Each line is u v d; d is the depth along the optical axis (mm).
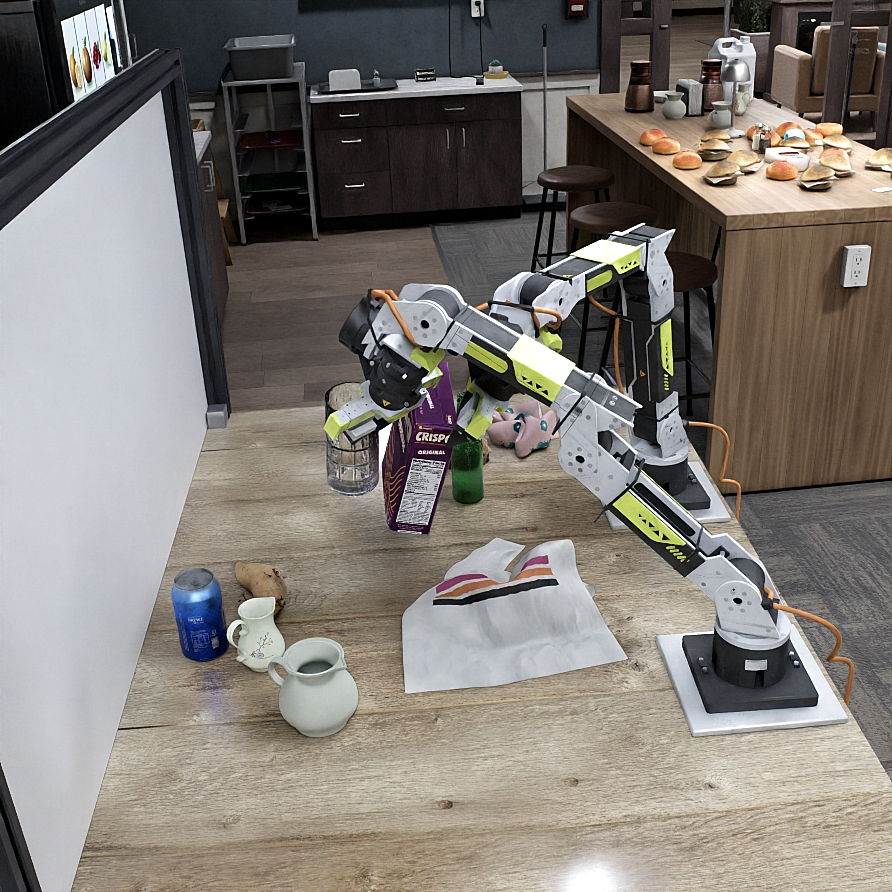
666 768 1264
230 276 5725
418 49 6419
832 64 6889
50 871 1074
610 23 6457
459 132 6196
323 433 2109
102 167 1467
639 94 4484
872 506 3351
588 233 5235
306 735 1338
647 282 1585
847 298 3178
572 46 6512
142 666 1474
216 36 6255
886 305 3203
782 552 3139
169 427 1796
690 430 3876
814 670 1396
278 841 1186
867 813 1186
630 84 4501
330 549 1728
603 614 1543
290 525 1800
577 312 5020
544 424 1995
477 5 6283
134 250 1626
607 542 1715
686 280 3370
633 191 5167
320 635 1524
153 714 1384
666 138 3756
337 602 1595
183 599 1426
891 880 1102
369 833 1192
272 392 4323
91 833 1204
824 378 3289
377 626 1538
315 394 4289
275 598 1560
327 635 1524
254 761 1301
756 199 3166
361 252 6023
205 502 1880
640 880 1119
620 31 6502
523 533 1749
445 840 1179
